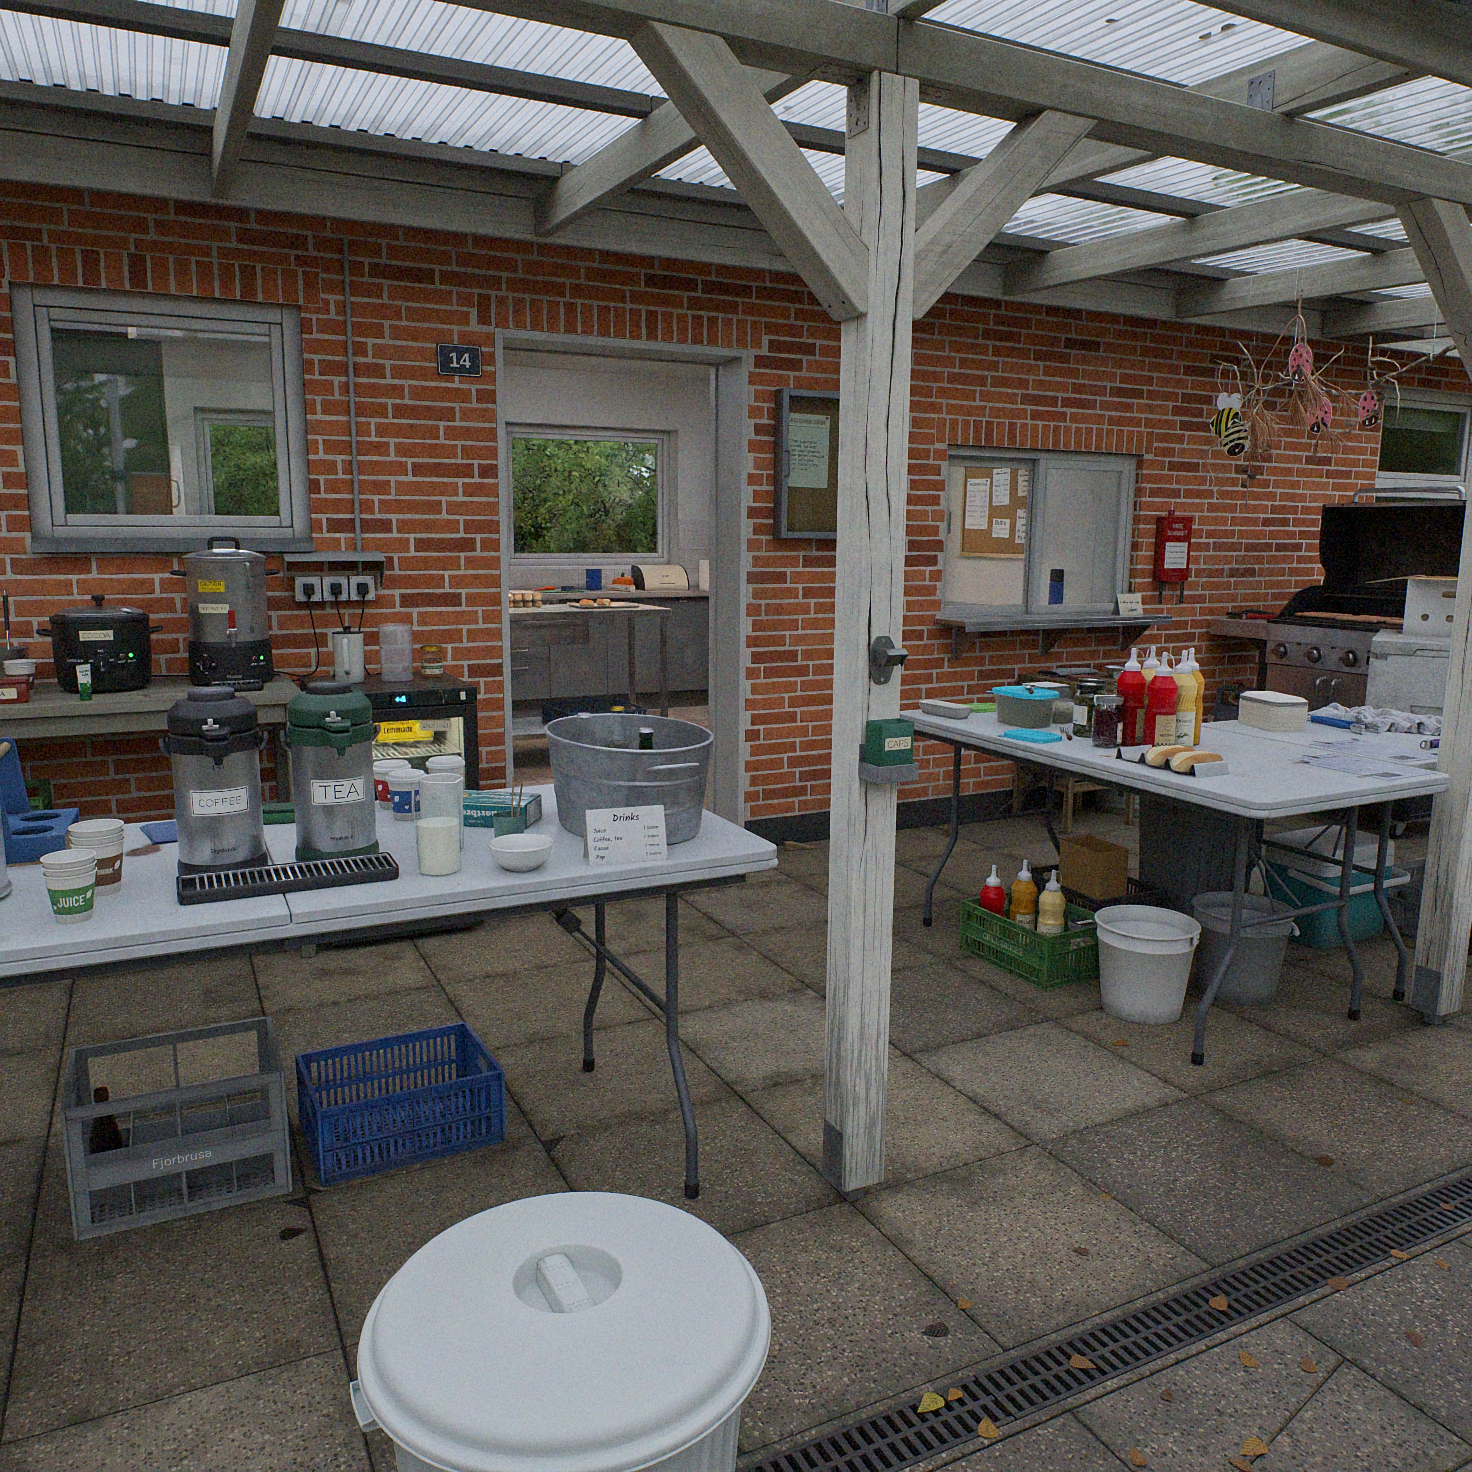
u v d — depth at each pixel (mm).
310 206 3454
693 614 8758
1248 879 4036
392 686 3771
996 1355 1919
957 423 5111
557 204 3536
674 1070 2378
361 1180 2415
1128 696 3361
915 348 4953
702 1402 1128
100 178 3203
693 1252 1324
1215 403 5800
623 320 4354
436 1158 2501
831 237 1958
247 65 2252
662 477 9274
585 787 2275
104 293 3626
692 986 3466
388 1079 2720
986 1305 2036
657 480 9274
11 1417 1752
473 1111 2694
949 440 5106
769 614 4837
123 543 3686
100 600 3460
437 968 3591
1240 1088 2845
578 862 2155
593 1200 1432
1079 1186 2412
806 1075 2903
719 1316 1222
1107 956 3249
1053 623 5259
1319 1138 2608
